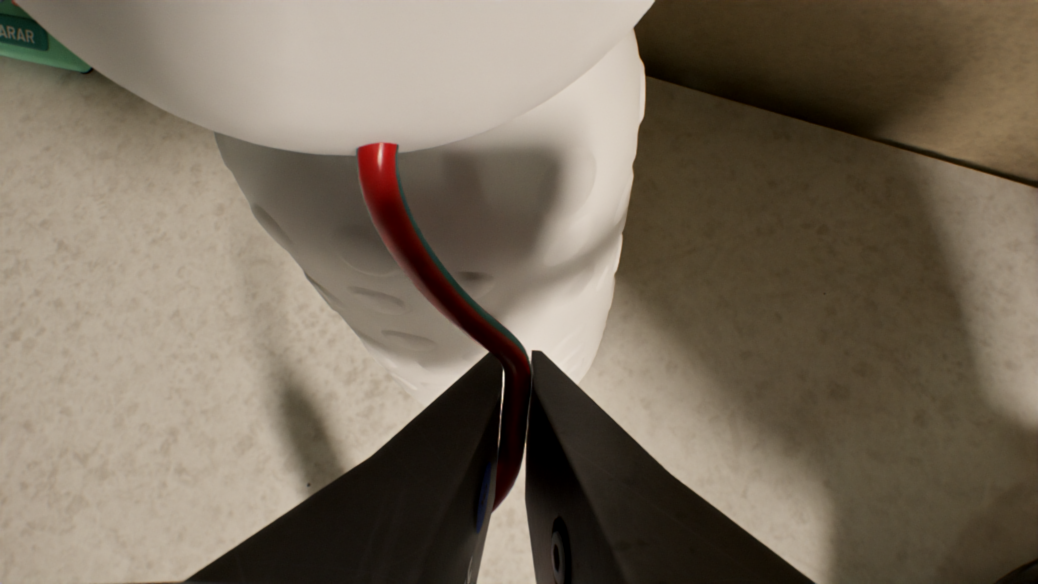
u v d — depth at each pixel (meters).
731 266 0.229
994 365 0.215
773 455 0.209
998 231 0.229
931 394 0.213
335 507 0.061
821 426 0.211
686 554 0.058
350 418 0.219
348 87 0.053
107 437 0.220
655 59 0.260
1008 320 0.219
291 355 0.226
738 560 0.057
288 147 0.065
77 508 0.213
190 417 0.221
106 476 0.216
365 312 0.122
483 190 0.090
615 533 0.060
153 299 0.235
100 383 0.226
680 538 0.060
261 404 0.221
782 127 0.245
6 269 0.241
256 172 0.096
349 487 0.064
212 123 0.061
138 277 0.238
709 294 0.226
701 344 0.221
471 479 0.073
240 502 0.212
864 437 0.210
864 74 0.229
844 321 0.222
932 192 0.234
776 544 0.201
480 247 0.097
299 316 0.230
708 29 0.236
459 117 0.061
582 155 0.095
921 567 0.197
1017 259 0.226
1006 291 0.222
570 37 0.057
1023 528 0.199
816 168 0.239
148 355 0.228
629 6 0.060
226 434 0.219
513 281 0.108
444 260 0.097
